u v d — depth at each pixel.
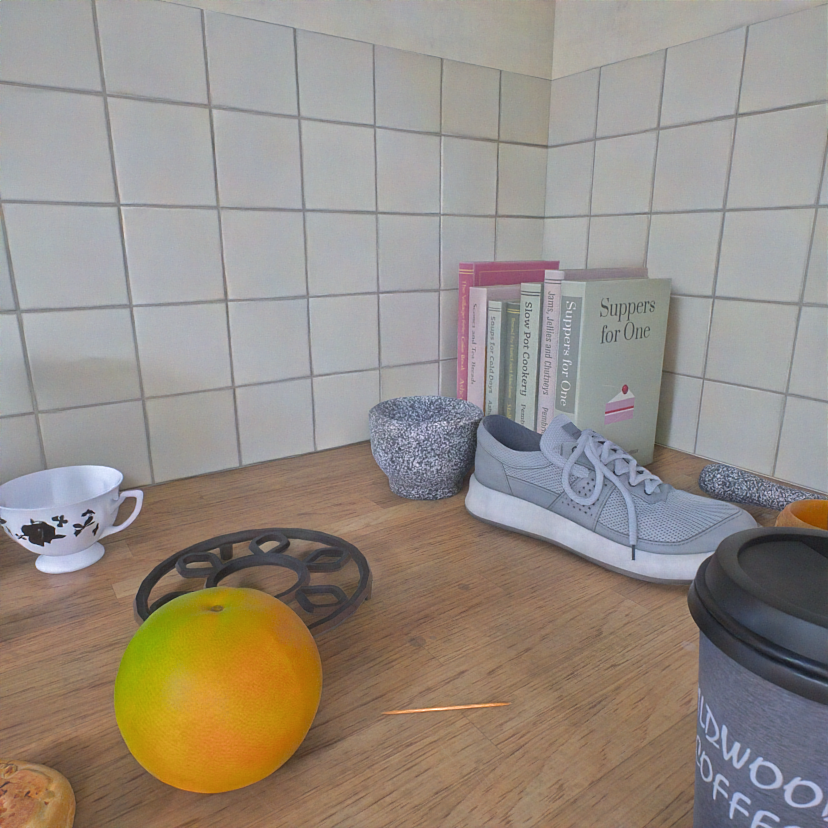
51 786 0.290
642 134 0.817
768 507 0.644
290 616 0.331
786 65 0.666
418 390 0.912
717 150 0.740
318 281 0.784
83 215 0.624
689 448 0.831
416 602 0.490
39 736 0.357
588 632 0.452
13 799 0.282
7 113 0.572
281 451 0.807
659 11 0.780
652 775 0.331
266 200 0.724
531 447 0.649
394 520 0.634
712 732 0.242
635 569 0.519
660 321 0.744
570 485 0.560
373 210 0.806
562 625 0.460
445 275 0.893
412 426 0.638
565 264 0.958
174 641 0.295
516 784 0.325
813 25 0.640
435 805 0.313
